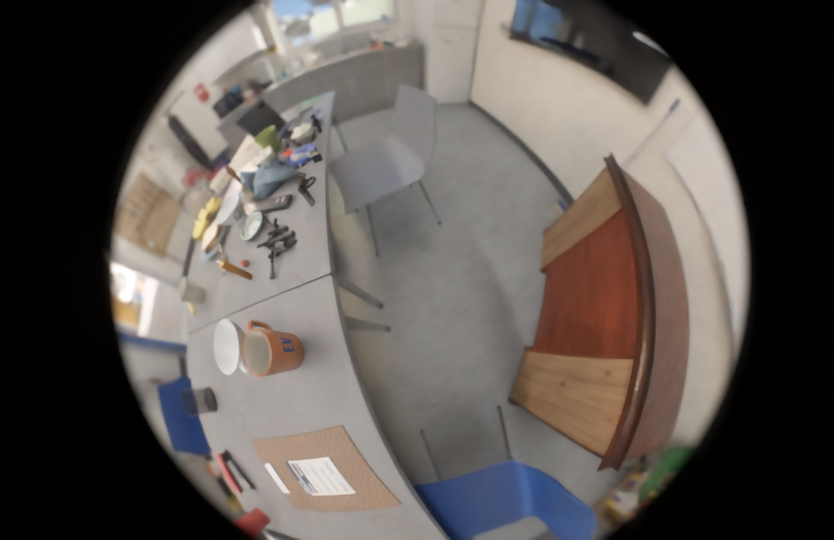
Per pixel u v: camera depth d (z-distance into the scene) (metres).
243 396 0.229
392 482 0.196
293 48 0.732
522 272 1.116
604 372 0.355
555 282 0.891
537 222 1.256
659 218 0.405
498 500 0.319
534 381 0.711
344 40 0.955
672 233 0.385
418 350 0.958
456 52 1.186
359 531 0.117
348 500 0.163
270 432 0.208
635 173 0.610
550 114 1.029
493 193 1.339
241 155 0.578
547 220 1.267
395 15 0.818
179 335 0.791
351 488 0.178
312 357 0.281
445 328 1.001
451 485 0.352
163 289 0.955
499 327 1.000
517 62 0.916
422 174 0.759
